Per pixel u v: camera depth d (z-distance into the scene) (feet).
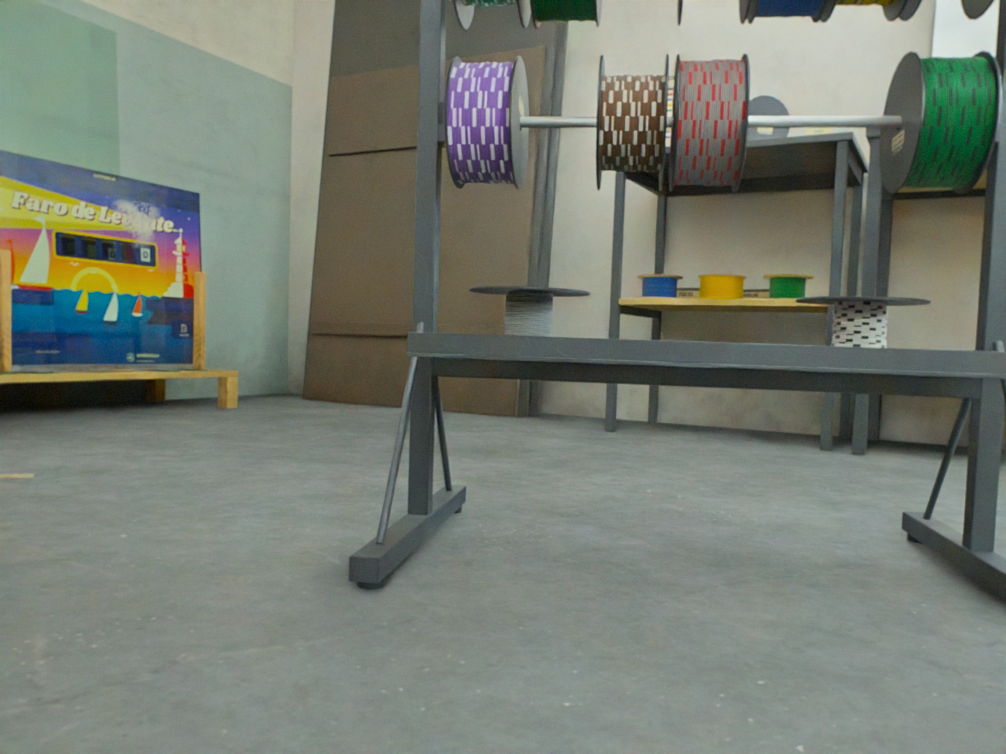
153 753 1.570
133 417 7.552
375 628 2.288
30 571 2.707
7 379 6.712
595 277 9.178
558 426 8.081
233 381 8.815
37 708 1.739
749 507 4.245
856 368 2.608
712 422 8.626
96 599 2.450
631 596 2.662
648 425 8.508
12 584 2.565
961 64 2.771
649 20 8.783
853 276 7.794
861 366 2.605
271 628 2.259
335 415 8.414
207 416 7.871
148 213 8.016
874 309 2.942
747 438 7.581
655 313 8.600
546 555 3.141
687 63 2.917
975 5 2.946
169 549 3.039
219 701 1.801
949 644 2.319
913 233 7.681
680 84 2.848
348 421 7.862
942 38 7.165
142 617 2.311
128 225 7.824
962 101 2.717
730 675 2.044
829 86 7.974
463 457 5.703
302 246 11.141
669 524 3.769
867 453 6.748
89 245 8.672
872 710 1.871
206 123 9.906
